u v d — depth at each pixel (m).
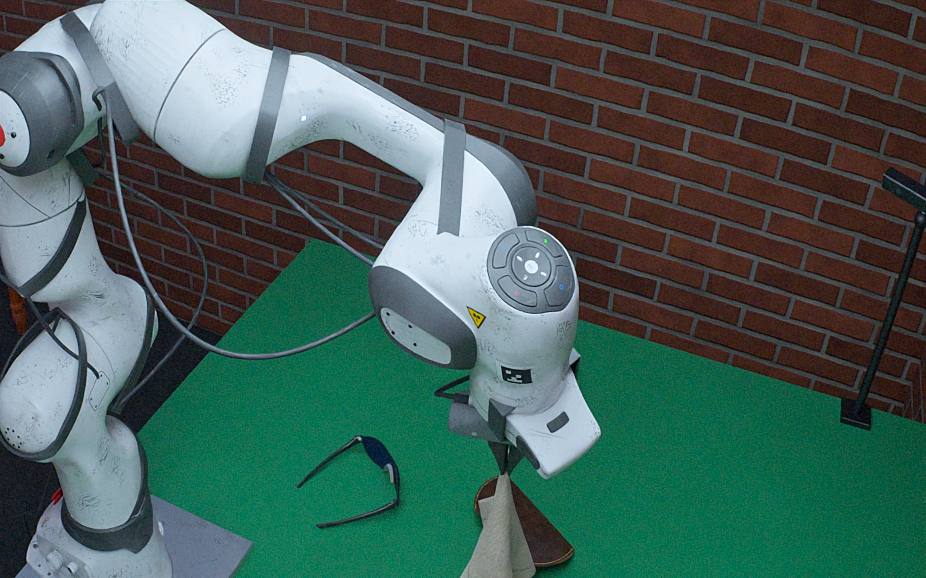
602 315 2.358
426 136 0.804
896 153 1.874
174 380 2.761
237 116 0.730
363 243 2.551
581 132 2.156
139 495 1.082
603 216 2.232
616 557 1.306
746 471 1.464
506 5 2.085
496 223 0.780
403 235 0.765
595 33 2.034
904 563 1.308
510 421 0.794
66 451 0.932
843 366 2.150
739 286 2.171
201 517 1.295
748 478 1.451
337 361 1.606
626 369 1.655
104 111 0.768
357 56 2.295
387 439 1.465
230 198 2.669
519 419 0.795
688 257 2.191
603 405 1.572
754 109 1.966
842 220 1.994
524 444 0.801
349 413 1.504
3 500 2.282
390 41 2.240
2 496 2.293
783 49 1.881
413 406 1.532
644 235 2.211
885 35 1.773
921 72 1.773
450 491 1.387
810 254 2.062
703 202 2.113
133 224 2.886
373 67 2.292
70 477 1.005
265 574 1.227
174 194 2.753
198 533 1.252
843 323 2.102
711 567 1.298
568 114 2.148
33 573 1.147
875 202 1.942
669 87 2.023
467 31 2.151
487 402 0.802
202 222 2.757
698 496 1.414
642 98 2.060
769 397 1.620
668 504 1.397
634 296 2.297
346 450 1.436
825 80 1.872
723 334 2.245
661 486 1.427
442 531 1.322
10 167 0.749
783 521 1.378
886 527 1.371
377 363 1.611
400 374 1.594
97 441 0.972
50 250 0.874
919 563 1.307
